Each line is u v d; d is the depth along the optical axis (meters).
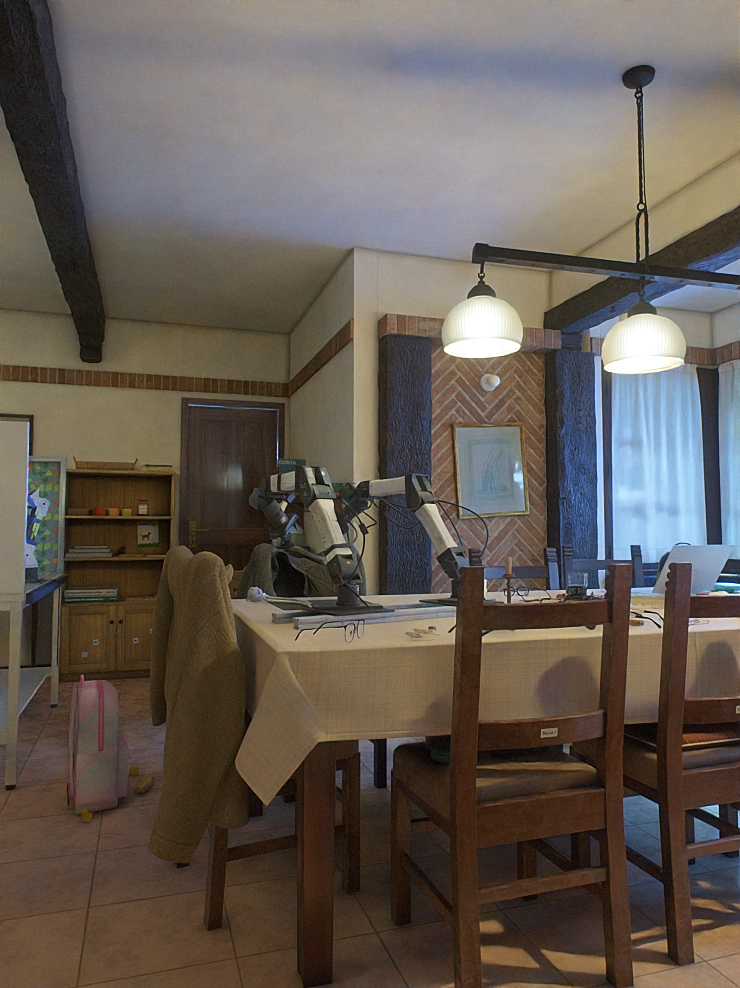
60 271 3.813
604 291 3.769
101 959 1.699
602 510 4.301
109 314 5.230
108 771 2.574
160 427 5.387
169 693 1.828
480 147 2.951
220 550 5.500
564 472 4.150
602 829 1.645
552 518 4.192
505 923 1.856
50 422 5.153
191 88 2.559
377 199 3.414
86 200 3.426
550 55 2.380
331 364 4.430
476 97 2.611
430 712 1.638
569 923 1.856
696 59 2.400
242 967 1.668
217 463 5.531
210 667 1.804
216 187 3.296
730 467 4.507
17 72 2.163
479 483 4.117
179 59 2.402
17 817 2.541
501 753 1.760
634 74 2.445
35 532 3.457
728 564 4.550
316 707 1.567
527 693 1.717
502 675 1.699
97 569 5.167
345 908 1.929
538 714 1.722
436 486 4.048
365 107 2.673
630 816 2.553
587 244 3.949
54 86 2.321
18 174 3.177
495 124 2.784
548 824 1.587
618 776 1.649
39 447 5.121
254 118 2.745
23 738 3.509
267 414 5.670
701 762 1.805
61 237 3.371
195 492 5.463
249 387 5.597
